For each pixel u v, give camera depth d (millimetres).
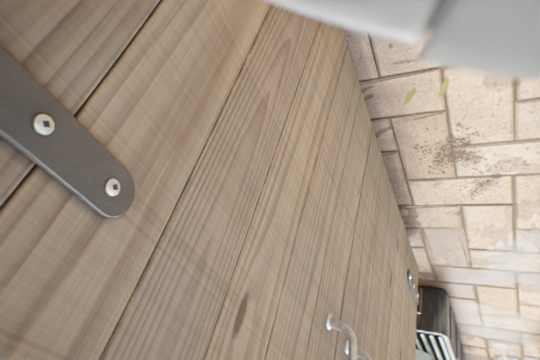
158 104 299
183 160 321
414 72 818
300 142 522
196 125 337
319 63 592
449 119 885
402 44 775
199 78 343
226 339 362
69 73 239
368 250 780
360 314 713
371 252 798
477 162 954
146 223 284
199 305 331
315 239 553
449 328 1441
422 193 1091
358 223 732
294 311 485
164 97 305
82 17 249
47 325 222
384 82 850
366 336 736
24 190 214
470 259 1277
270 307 434
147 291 283
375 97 886
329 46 632
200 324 331
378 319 814
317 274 553
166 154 304
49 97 223
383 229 892
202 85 346
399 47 781
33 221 217
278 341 446
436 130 913
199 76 343
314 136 565
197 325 328
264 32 448
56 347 226
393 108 896
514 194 1012
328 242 597
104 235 254
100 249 251
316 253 553
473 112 853
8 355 206
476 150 931
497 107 831
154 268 289
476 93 818
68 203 234
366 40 788
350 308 668
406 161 1012
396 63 809
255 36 431
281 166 472
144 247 282
